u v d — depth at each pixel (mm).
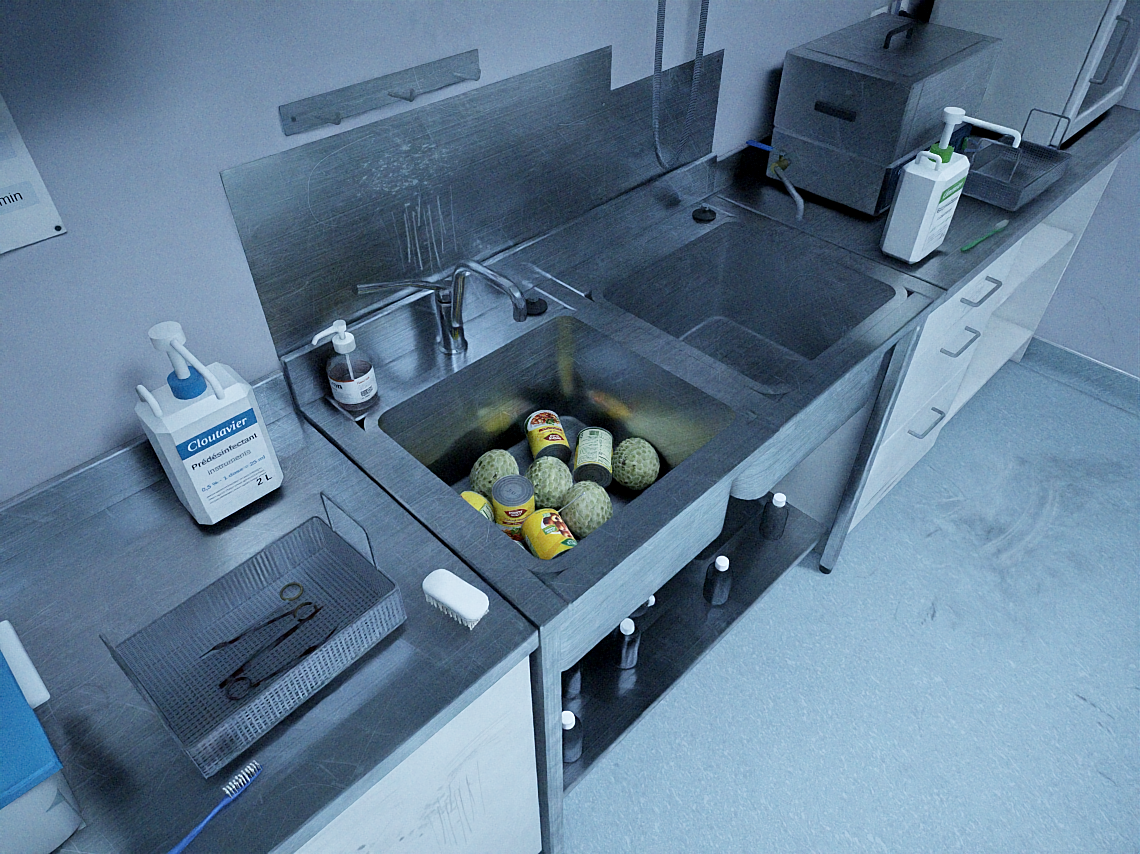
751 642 1993
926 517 2301
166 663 944
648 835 1652
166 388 1011
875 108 1620
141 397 985
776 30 1748
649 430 1488
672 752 1783
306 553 1032
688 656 1767
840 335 1709
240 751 849
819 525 2050
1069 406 2667
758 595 1888
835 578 2140
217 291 1104
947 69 1621
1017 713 1853
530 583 1030
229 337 1152
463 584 986
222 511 1087
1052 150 1886
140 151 945
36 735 718
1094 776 1744
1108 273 2524
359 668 939
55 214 908
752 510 2084
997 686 1904
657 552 1260
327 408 1287
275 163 1070
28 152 860
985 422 2607
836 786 1727
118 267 992
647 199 1679
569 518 1376
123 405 1087
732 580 1920
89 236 951
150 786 836
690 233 1713
